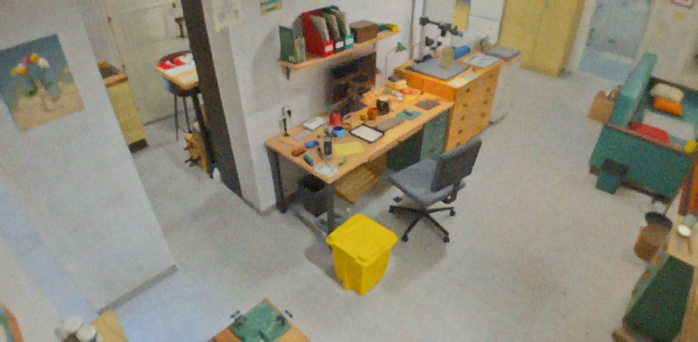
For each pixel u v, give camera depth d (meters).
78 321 0.962
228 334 1.559
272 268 2.838
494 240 3.030
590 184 3.589
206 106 3.148
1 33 1.492
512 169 3.816
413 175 3.017
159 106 4.704
